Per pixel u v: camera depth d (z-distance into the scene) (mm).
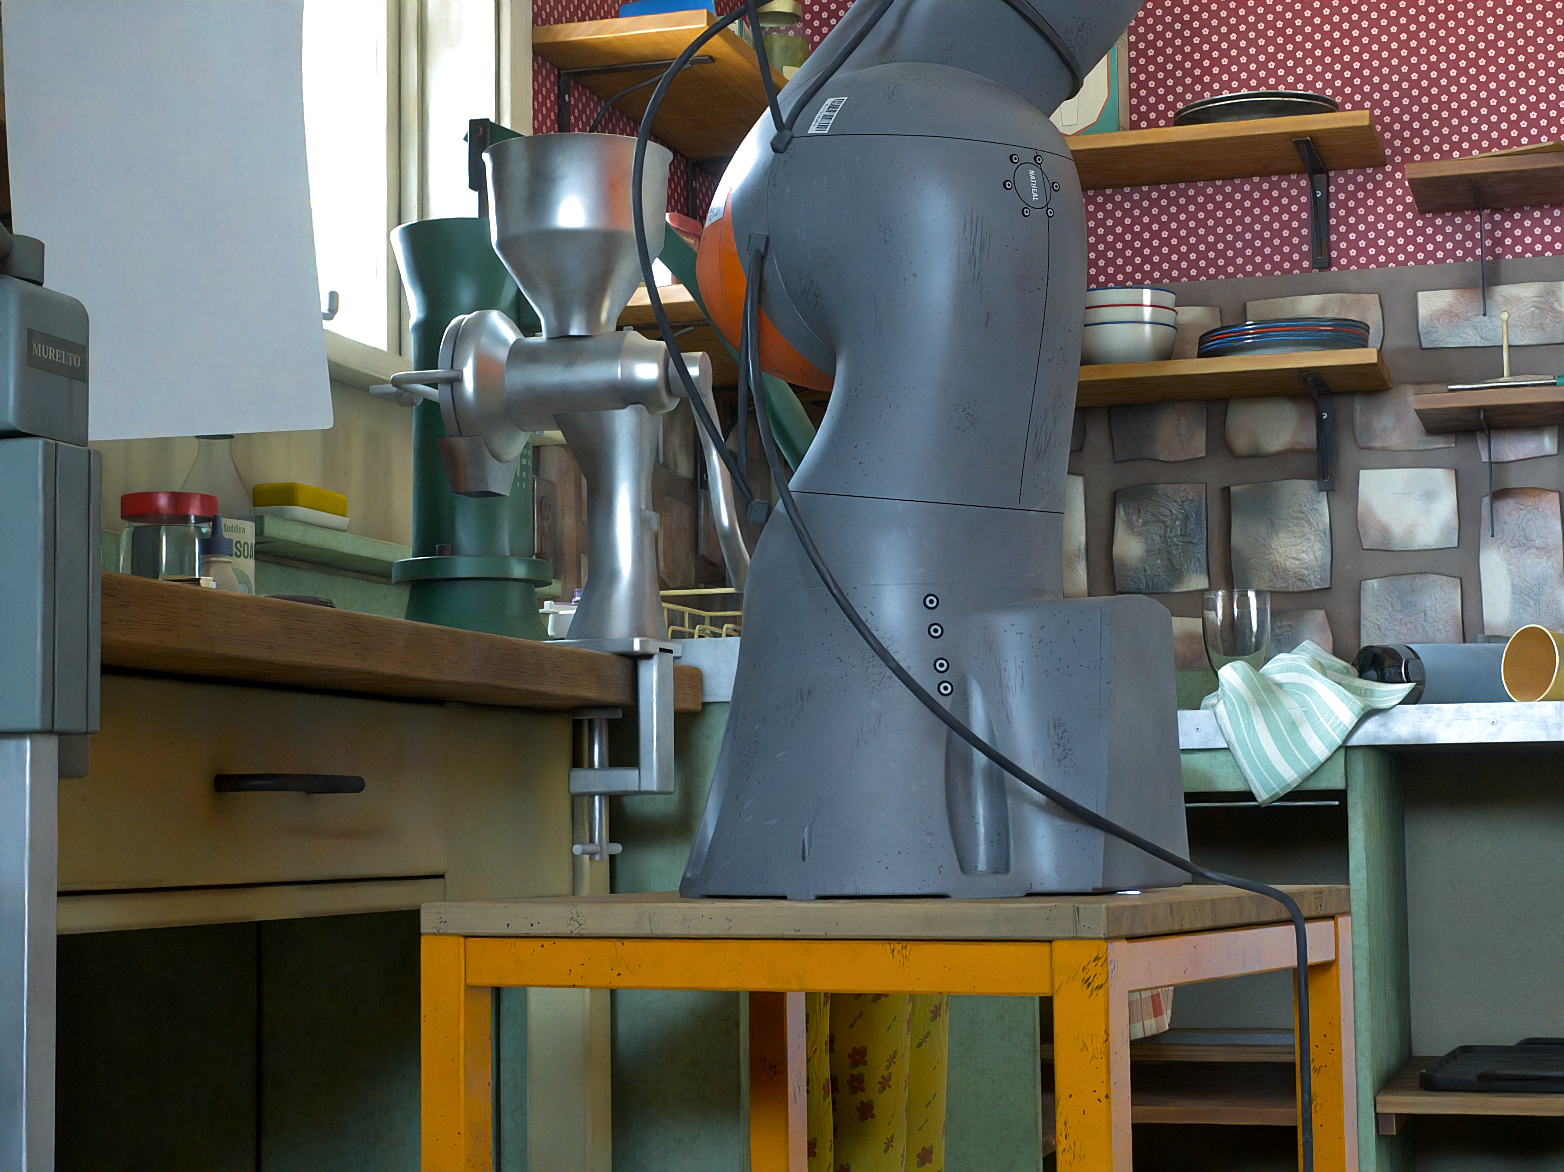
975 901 1296
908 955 1275
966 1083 2737
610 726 1877
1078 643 1392
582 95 3247
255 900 1389
